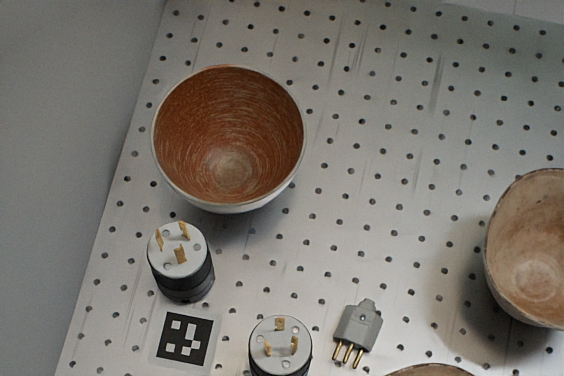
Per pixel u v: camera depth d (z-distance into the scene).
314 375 0.637
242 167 0.666
